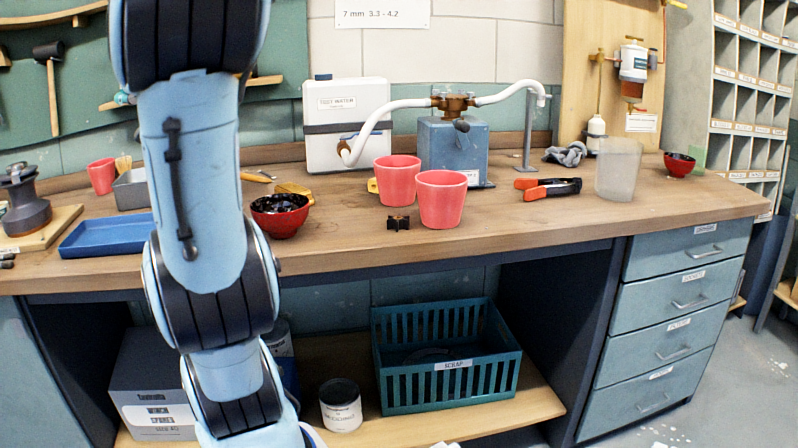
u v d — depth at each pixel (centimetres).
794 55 142.7
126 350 116.9
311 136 120.5
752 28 129.7
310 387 140.6
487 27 140.0
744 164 157.2
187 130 25.3
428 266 94.2
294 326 165.7
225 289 33.8
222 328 34.6
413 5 131.8
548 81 152.1
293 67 129.3
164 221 29.0
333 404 118.7
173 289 31.7
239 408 49.9
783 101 154.1
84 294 77.5
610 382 121.5
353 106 120.0
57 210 97.8
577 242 94.1
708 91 136.8
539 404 132.2
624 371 121.4
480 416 128.9
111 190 117.1
